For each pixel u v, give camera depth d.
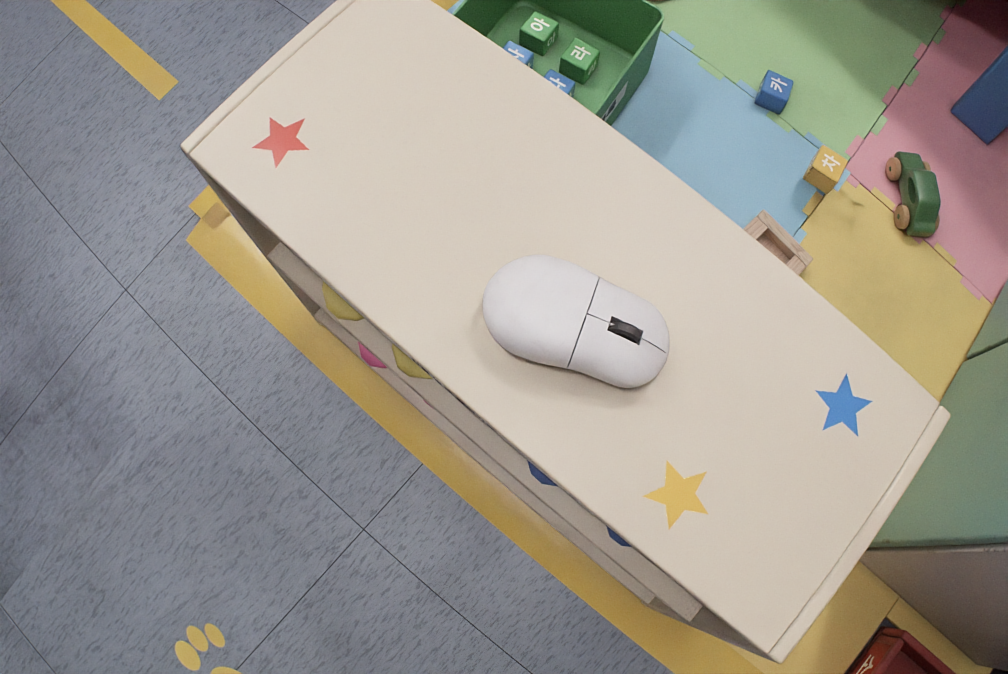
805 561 0.445
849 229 0.992
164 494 0.912
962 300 0.969
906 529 0.745
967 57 1.072
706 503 0.454
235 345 0.959
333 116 0.515
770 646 0.432
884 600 0.872
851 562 0.444
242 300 0.974
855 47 1.067
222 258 0.982
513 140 0.511
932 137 1.031
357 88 0.521
